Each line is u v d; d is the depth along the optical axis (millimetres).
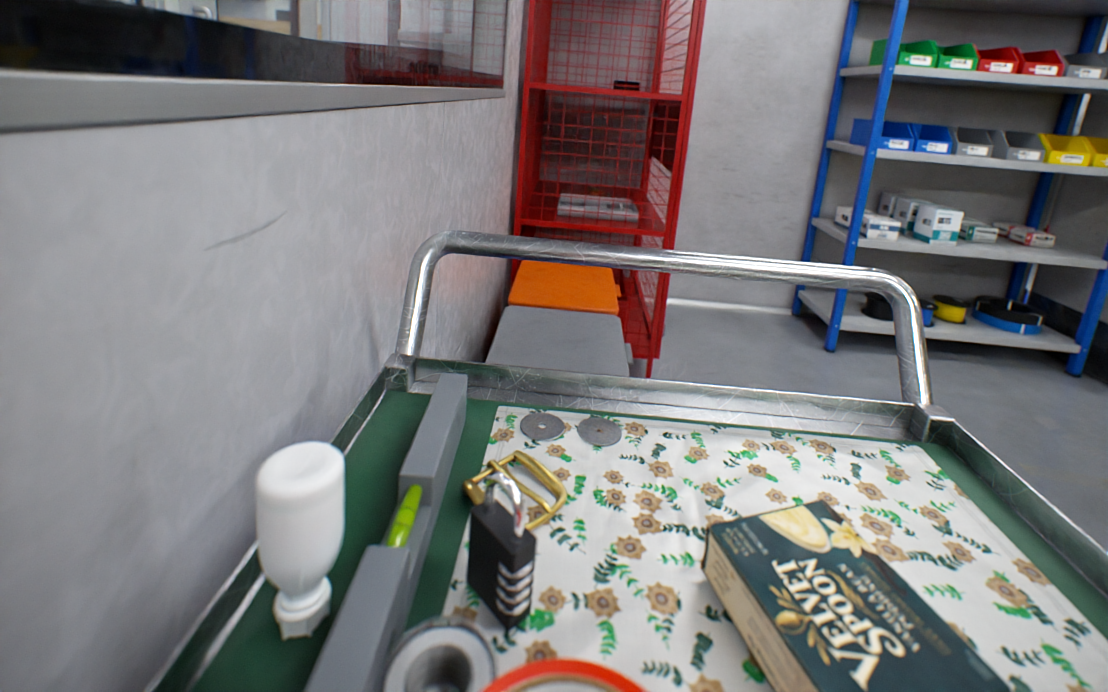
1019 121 2693
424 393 499
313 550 260
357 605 249
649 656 281
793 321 2843
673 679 271
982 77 2229
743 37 2658
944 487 430
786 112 2728
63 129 234
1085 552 363
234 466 380
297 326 452
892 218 2688
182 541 335
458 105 976
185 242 311
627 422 479
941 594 334
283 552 255
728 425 488
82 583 268
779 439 473
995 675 254
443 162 904
